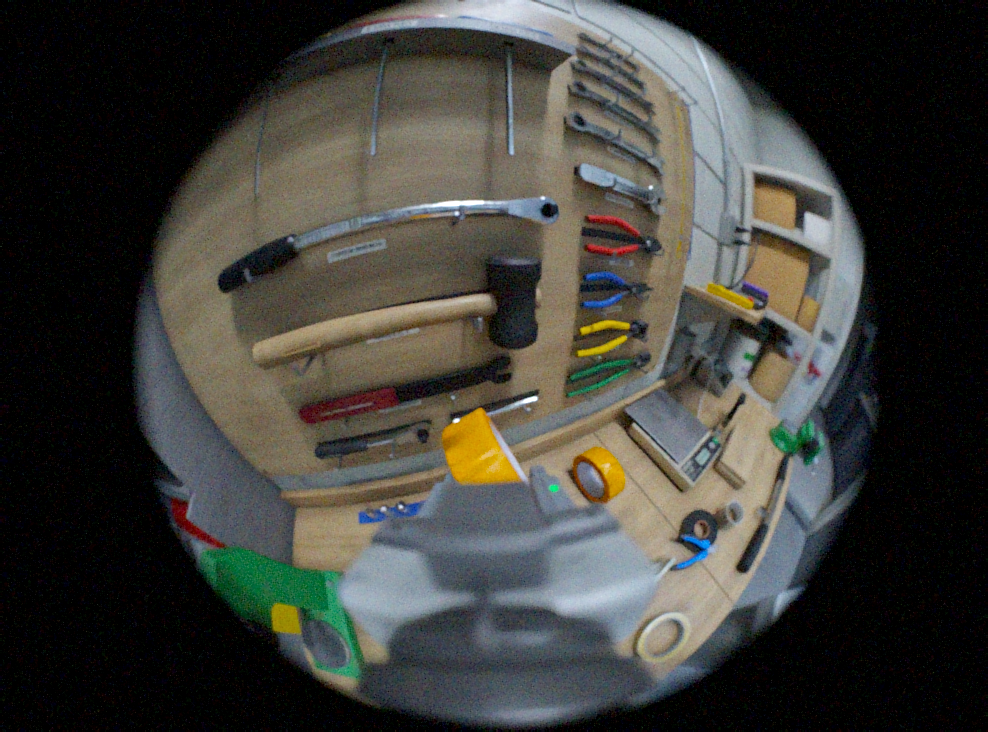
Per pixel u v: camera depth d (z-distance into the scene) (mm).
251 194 63
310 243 117
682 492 320
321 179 102
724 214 330
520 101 119
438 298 216
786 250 267
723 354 695
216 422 123
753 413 451
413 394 253
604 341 357
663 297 369
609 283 294
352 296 176
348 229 127
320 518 267
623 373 412
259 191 68
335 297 168
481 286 228
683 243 315
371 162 116
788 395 350
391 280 187
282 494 237
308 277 145
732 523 188
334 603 114
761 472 270
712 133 179
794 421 578
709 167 248
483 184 169
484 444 142
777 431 317
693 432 391
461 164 150
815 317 216
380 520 299
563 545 52
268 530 150
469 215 166
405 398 251
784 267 303
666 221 271
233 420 144
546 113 134
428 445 323
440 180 153
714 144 202
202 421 94
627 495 348
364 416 249
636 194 214
